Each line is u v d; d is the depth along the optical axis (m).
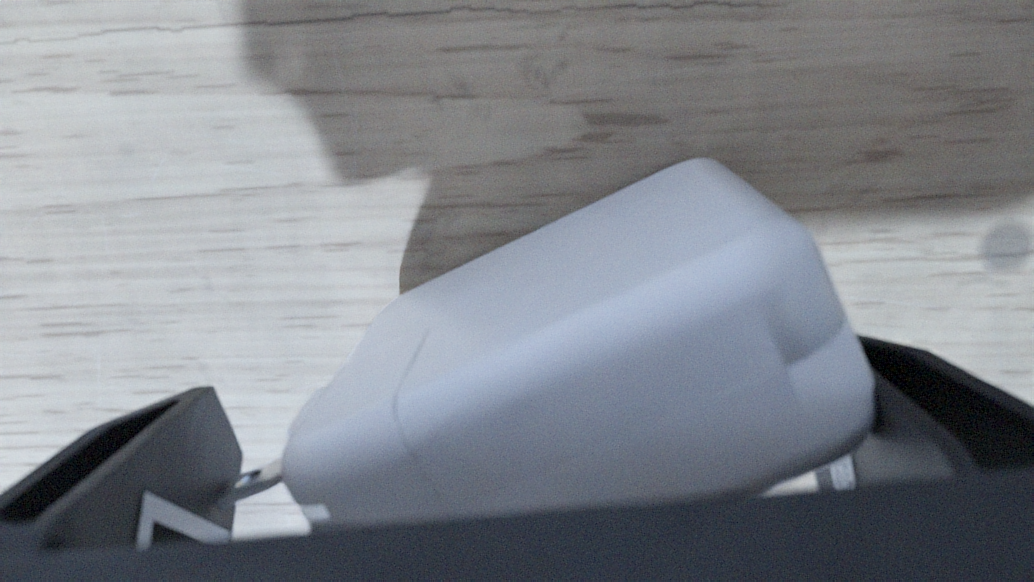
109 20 0.143
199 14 0.141
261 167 0.148
